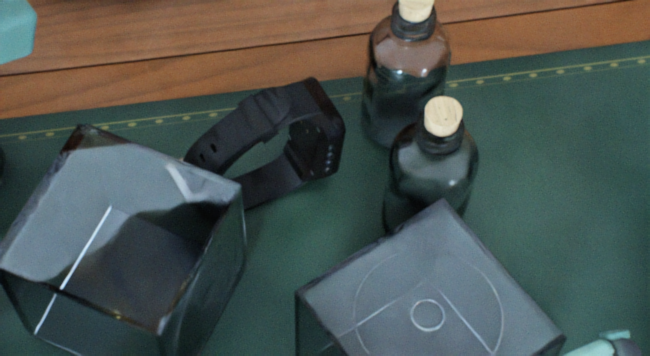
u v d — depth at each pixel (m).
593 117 0.592
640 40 0.615
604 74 0.604
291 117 0.518
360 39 0.620
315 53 0.616
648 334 0.534
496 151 0.583
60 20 0.631
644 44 0.613
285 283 0.550
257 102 0.520
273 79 0.609
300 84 0.531
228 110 0.599
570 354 0.317
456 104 0.477
